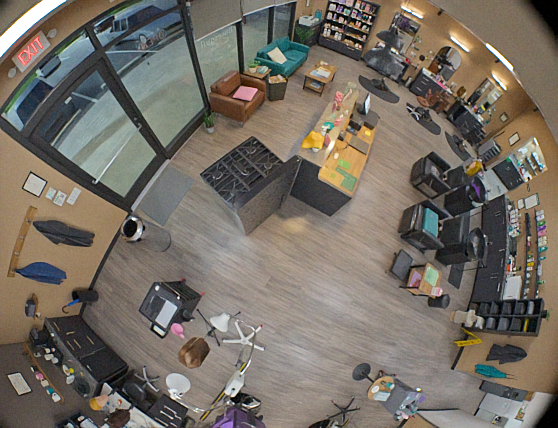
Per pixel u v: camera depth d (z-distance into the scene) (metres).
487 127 3.063
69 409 0.700
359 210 2.927
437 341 2.257
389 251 2.749
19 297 0.949
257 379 2.175
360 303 2.521
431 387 1.939
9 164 0.652
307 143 1.991
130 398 1.651
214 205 2.883
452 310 2.418
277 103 3.523
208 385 2.107
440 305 2.179
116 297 2.409
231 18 2.012
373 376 2.152
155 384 2.029
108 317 2.296
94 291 2.341
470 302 2.390
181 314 1.722
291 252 2.720
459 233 1.974
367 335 2.374
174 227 2.769
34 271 1.151
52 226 1.331
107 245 2.500
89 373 1.289
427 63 3.111
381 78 4.124
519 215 1.857
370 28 3.236
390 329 2.388
